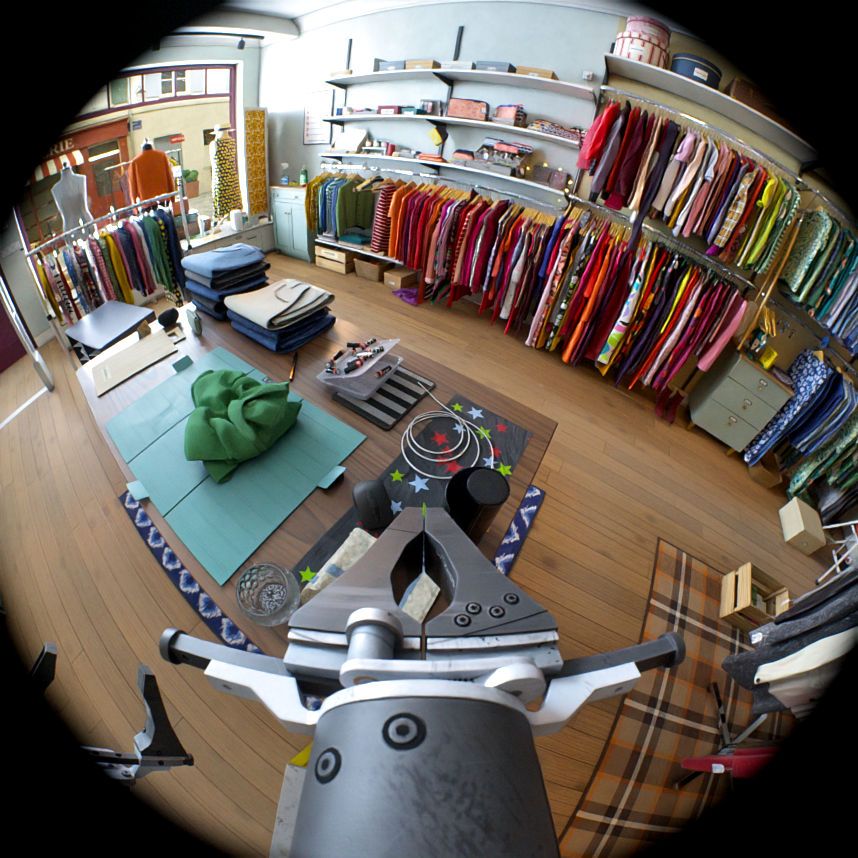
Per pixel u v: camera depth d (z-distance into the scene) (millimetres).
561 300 2082
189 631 899
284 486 590
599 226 1697
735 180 1010
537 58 1340
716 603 1202
